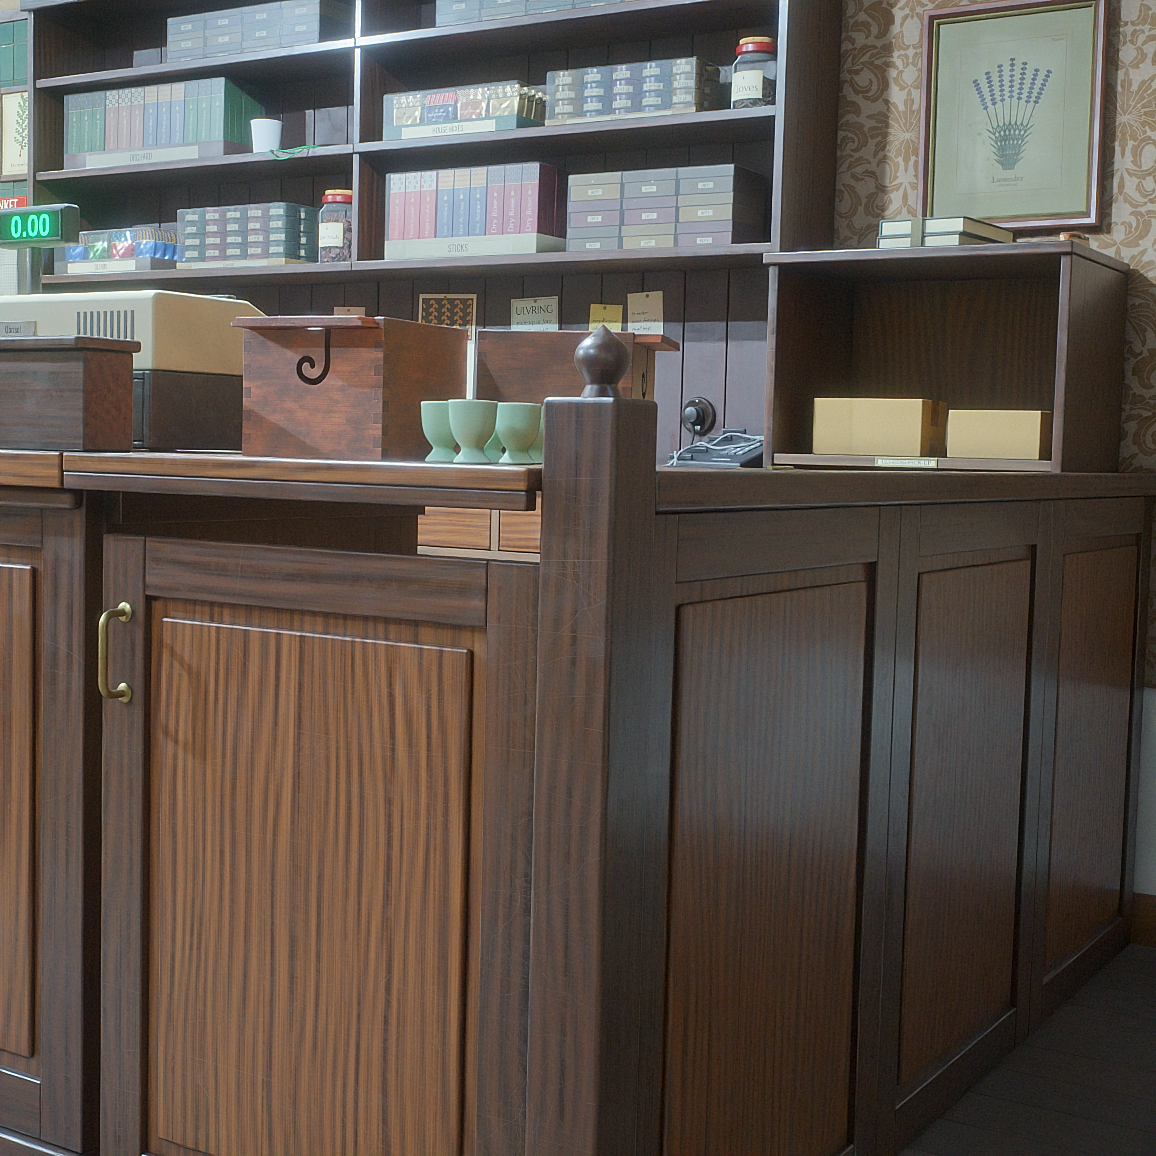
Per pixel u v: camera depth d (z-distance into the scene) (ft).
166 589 6.085
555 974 5.203
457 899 5.480
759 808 6.131
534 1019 5.252
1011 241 10.853
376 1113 5.703
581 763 5.115
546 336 6.494
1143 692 10.851
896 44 11.557
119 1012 6.318
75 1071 6.461
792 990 6.481
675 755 5.590
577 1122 5.187
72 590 6.338
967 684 7.978
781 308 10.767
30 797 6.541
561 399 5.093
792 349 10.943
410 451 6.228
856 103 11.721
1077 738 9.643
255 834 5.928
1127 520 10.252
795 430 11.058
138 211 15.266
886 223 10.542
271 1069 5.943
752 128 11.575
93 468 6.084
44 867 6.496
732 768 5.924
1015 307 11.135
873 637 6.945
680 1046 5.721
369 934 5.680
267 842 5.900
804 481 6.143
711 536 5.664
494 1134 5.436
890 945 7.308
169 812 6.143
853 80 11.722
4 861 6.630
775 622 6.148
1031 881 9.020
